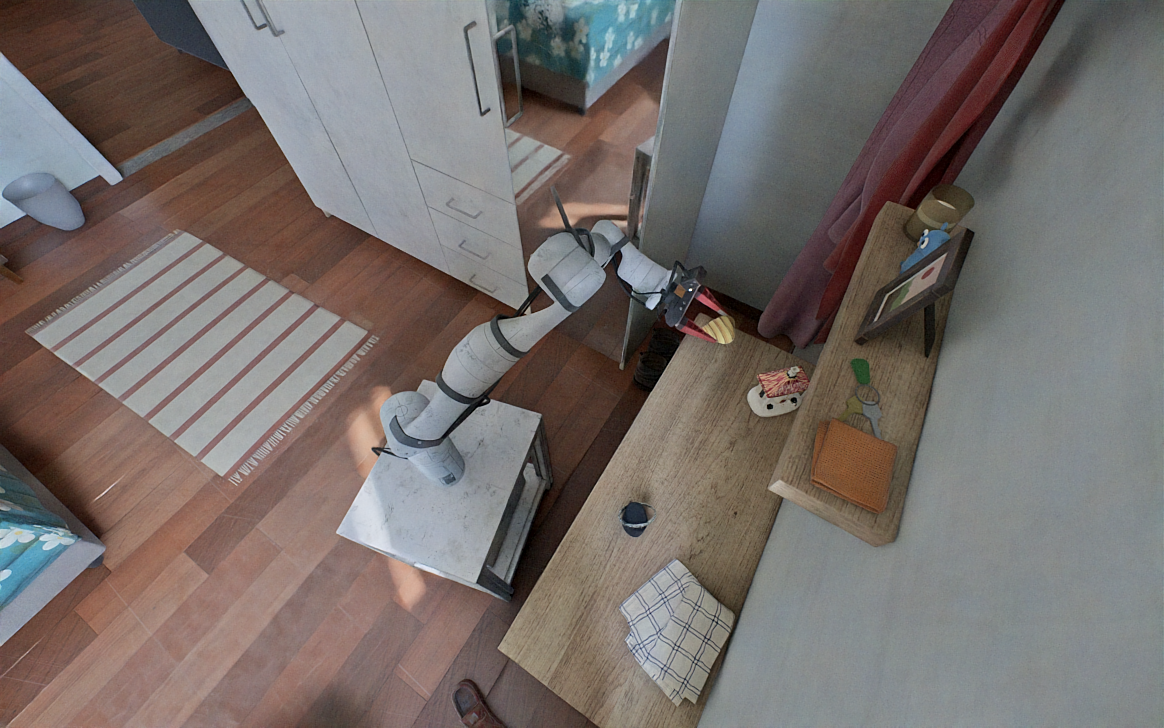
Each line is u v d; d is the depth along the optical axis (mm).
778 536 826
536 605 813
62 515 1458
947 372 526
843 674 424
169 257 2249
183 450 1737
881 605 422
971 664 296
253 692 1350
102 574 1511
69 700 1336
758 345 1110
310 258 2261
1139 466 255
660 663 743
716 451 967
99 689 1350
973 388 457
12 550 1213
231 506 1630
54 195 2200
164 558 1538
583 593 824
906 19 1092
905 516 458
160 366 1924
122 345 1978
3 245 2286
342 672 1377
